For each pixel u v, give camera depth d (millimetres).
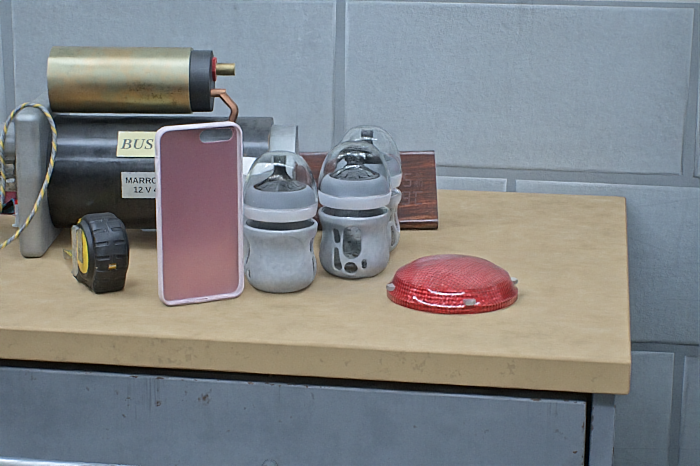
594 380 1316
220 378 1387
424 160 1732
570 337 1366
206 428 1396
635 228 1891
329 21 1889
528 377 1324
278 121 1928
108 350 1378
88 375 1402
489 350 1332
